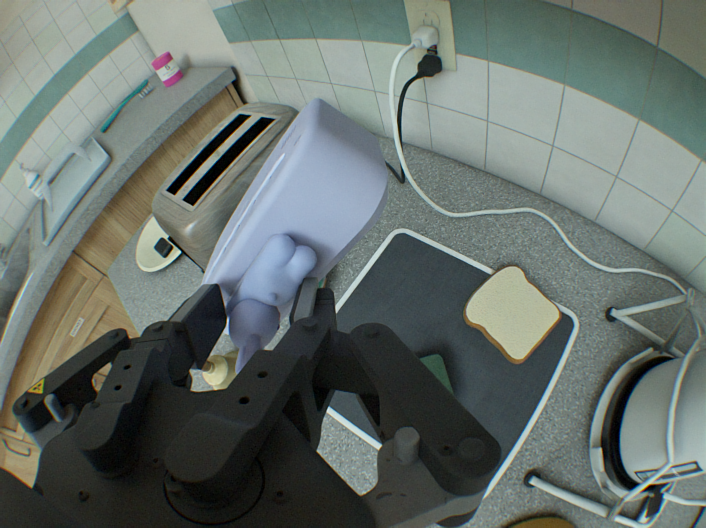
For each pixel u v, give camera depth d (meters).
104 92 0.866
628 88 0.235
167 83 0.793
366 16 0.404
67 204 0.634
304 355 0.078
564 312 0.383
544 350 0.367
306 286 0.129
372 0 0.371
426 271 0.467
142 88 0.822
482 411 0.353
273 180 0.120
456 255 0.467
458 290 0.441
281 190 0.117
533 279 0.421
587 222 0.438
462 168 0.550
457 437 0.054
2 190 0.634
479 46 0.343
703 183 0.217
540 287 0.413
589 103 0.296
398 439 0.056
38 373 0.578
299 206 0.122
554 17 0.237
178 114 0.677
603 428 0.262
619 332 0.344
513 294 0.403
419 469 0.055
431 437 0.055
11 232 0.728
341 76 0.562
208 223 0.373
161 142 0.677
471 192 0.520
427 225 0.508
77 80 0.738
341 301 0.475
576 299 0.388
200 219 0.365
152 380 0.077
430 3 0.324
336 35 0.473
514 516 0.271
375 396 0.094
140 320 0.558
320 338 0.091
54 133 0.761
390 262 0.488
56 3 0.444
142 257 0.626
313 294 0.122
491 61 0.353
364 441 0.372
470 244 0.474
